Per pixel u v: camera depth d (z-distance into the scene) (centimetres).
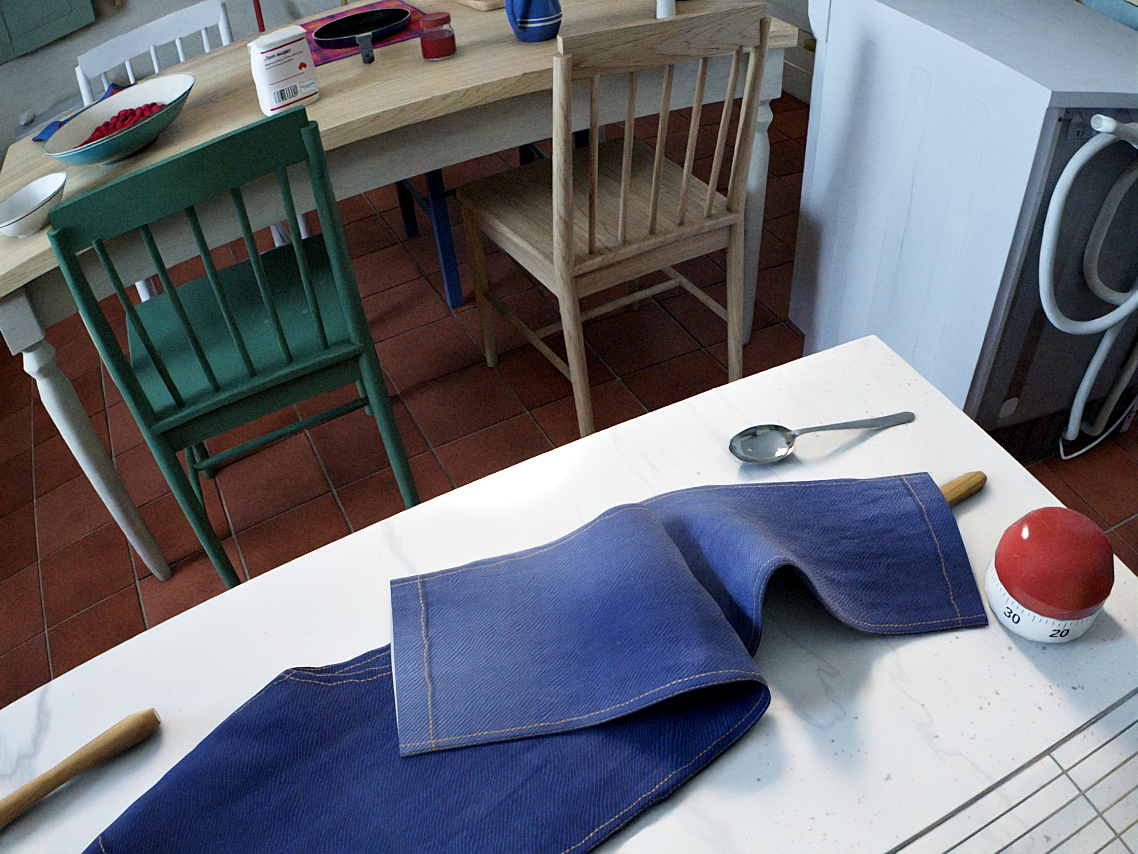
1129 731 45.5
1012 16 128.7
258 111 121.2
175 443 128.9
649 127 274.0
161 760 42.8
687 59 119.5
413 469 181.1
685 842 41.6
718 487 53.4
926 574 50.1
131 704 44.5
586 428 172.8
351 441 185.7
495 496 53.0
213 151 92.4
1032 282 138.6
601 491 53.4
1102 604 46.3
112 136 104.7
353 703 44.2
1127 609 50.0
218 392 127.0
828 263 177.2
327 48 137.1
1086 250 136.3
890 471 55.2
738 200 154.2
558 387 195.9
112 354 108.8
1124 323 155.2
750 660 44.4
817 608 49.2
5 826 40.2
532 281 219.8
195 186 94.6
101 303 221.3
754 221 177.1
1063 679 47.2
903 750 44.6
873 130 144.5
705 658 43.6
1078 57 117.8
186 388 127.9
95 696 44.7
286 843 40.2
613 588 46.6
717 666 43.3
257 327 136.3
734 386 59.1
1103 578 44.7
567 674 45.3
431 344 204.4
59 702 44.4
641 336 206.8
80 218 88.8
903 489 53.3
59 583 163.7
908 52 126.2
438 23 123.6
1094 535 45.3
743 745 44.5
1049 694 46.6
